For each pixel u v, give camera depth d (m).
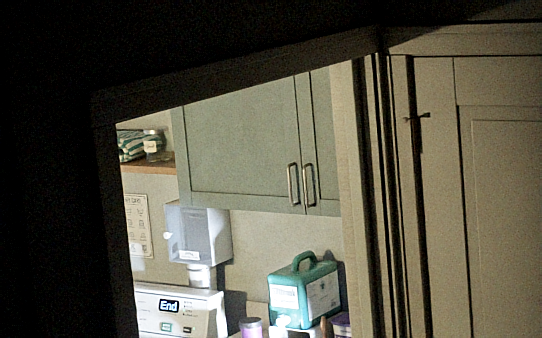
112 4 2.633
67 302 2.563
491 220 3.348
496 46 3.225
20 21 2.440
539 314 3.323
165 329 4.930
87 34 2.580
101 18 2.610
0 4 2.400
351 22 3.325
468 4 3.260
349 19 3.317
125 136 5.052
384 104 3.429
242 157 4.462
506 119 3.272
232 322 5.077
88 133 2.586
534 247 3.294
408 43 3.364
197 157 4.575
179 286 5.197
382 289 3.528
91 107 2.578
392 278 3.509
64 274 2.554
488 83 3.274
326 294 4.639
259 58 2.990
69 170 2.554
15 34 2.431
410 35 3.356
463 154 3.361
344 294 4.748
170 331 4.916
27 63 2.458
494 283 3.379
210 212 4.886
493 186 3.325
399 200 3.468
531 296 3.326
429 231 3.457
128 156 4.911
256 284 4.972
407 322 3.529
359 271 3.528
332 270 4.671
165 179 5.128
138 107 2.686
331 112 4.220
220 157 4.517
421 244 3.475
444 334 3.494
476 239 3.388
